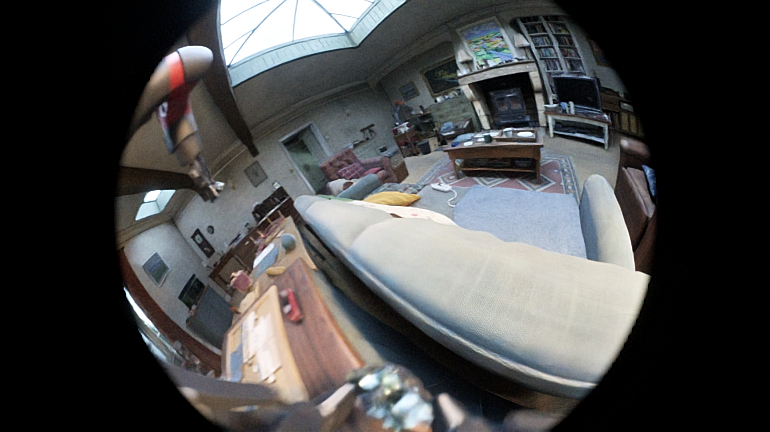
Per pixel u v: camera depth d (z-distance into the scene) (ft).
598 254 0.563
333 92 11.899
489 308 0.362
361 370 0.226
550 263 0.352
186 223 5.913
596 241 0.656
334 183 7.162
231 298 7.788
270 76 4.628
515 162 4.524
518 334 0.256
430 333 0.497
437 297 0.489
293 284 1.003
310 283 0.937
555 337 0.170
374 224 1.148
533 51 3.267
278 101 7.719
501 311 0.333
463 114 9.945
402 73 12.195
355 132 14.202
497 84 6.910
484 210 2.418
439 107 10.819
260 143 9.348
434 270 0.573
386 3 2.964
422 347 2.314
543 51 2.718
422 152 11.072
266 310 0.853
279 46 3.631
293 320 0.661
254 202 9.866
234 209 8.850
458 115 10.243
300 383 0.361
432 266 0.592
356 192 5.208
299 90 8.212
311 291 0.861
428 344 2.317
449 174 7.062
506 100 6.912
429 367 1.066
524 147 3.440
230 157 7.991
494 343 0.290
